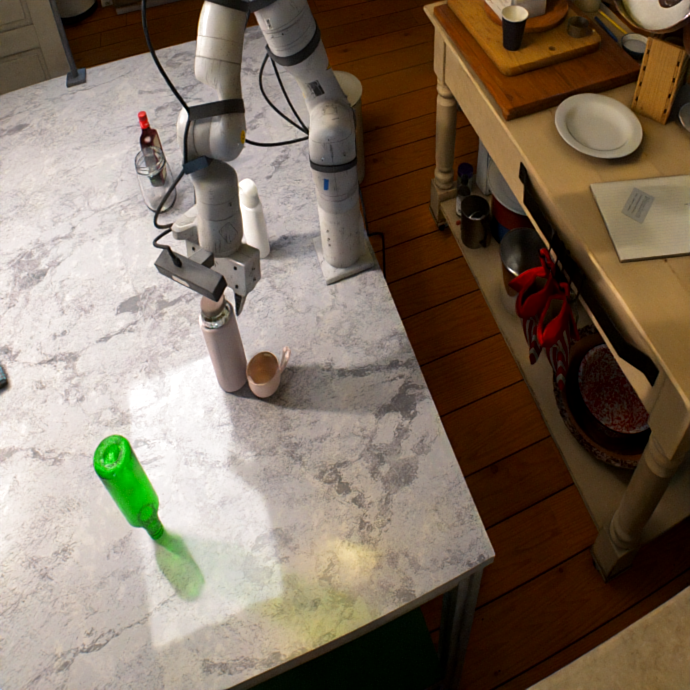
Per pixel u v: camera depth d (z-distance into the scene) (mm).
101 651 845
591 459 1745
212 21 890
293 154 1594
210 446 1073
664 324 1206
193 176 936
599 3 2010
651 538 1589
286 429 1096
